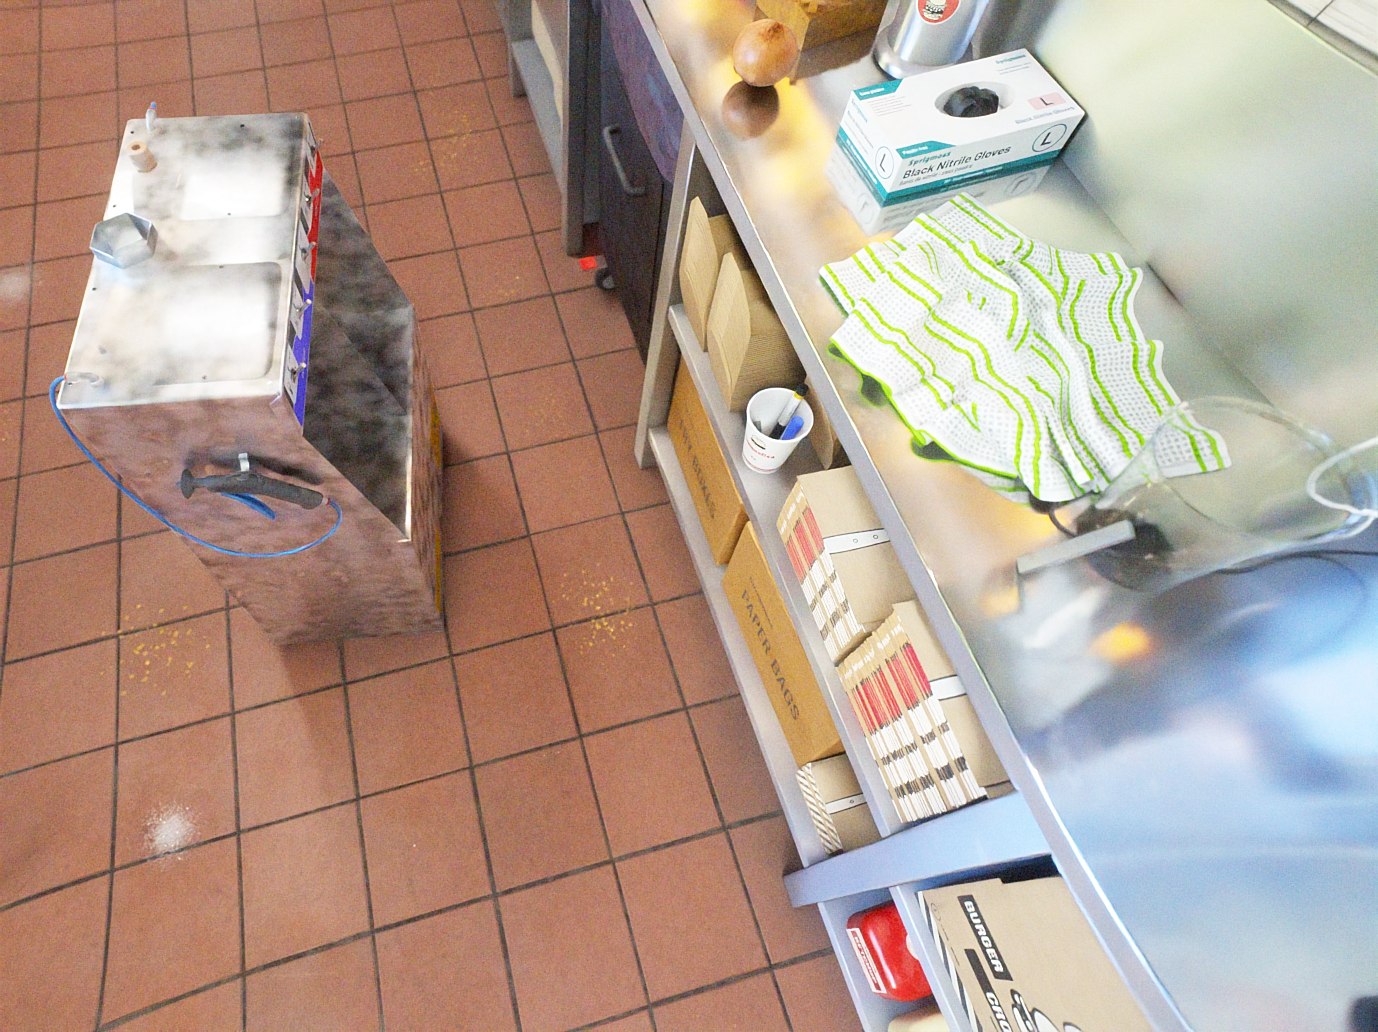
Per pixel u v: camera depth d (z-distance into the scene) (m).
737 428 1.253
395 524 1.316
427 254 2.155
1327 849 0.656
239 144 1.139
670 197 1.370
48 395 1.941
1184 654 0.718
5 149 2.334
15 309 2.062
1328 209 0.770
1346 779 0.678
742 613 1.448
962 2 0.991
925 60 1.054
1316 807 0.668
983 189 0.985
